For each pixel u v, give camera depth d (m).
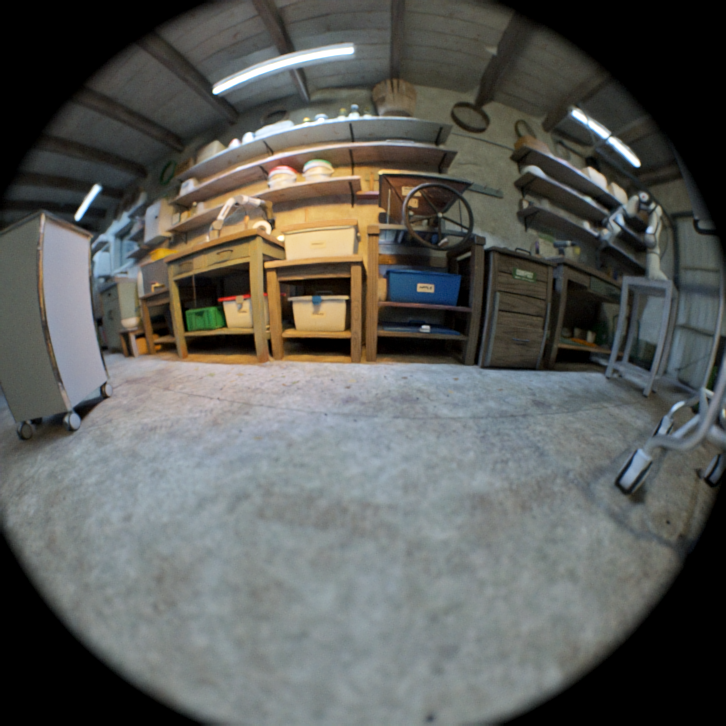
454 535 0.242
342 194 1.284
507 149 0.879
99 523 0.128
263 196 1.179
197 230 1.464
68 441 0.247
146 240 1.350
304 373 0.985
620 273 0.938
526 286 0.870
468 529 0.247
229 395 0.732
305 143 1.108
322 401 0.718
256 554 0.211
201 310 1.185
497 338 0.974
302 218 1.381
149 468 0.314
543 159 0.718
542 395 0.684
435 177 0.761
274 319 1.115
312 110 0.966
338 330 1.237
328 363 1.138
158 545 0.163
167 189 1.268
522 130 0.729
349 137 1.064
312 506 0.318
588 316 1.240
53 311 0.219
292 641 0.095
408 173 0.770
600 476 0.229
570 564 0.108
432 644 0.085
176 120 0.681
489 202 1.131
